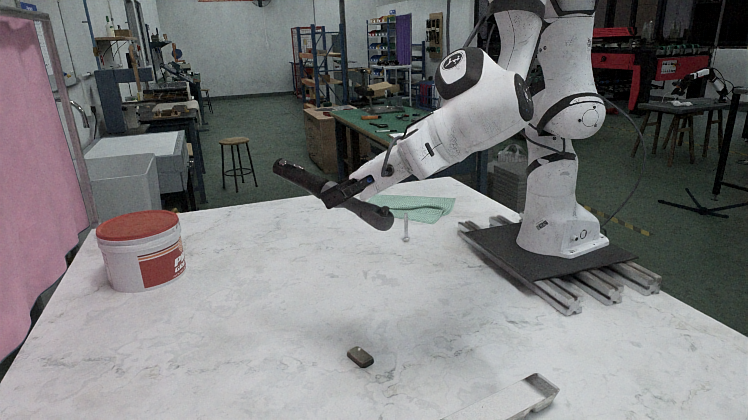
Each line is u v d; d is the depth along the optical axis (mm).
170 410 764
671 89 9337
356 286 1122
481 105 666
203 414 753
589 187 4583
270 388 804
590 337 905
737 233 3462
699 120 7572
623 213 3913
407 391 785
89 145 3183
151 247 1109
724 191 4335
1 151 1034
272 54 12687
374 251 1301
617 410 730
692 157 5206
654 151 5654
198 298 1095
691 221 3703
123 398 794
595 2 983
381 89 5877
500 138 686
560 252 1125
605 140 6467
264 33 12464
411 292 1087
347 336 936
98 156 2854
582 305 1011
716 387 769
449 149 701
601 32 9056
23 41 1250
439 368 837
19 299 971
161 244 1125
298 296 1088
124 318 1026
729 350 855
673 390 766
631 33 9257
